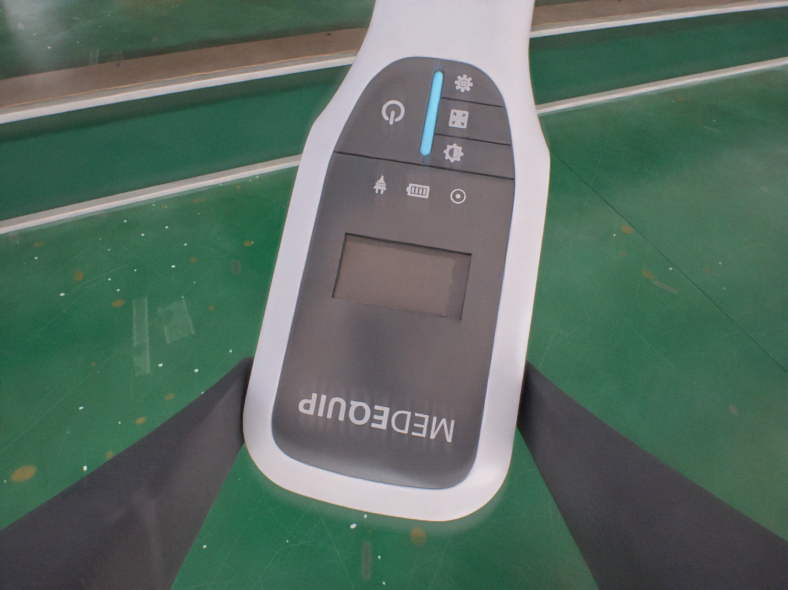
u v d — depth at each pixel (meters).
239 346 0.441
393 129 0.124
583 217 0.589
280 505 0.357
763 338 0.489
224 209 0.554
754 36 1.019
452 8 0.126
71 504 0.068
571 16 0.969
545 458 0.106
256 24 0.869
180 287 0.479
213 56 0.757
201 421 0.096
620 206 0.608
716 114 0.781
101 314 0.452
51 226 0.519
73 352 0.424
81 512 0.067
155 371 0.419
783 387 0.452
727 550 0.060
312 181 0.124
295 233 0.123
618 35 0.956
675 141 0.717
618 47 0.918
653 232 0.581
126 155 0.605
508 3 0.126
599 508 0.079
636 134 0.721
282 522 0.349
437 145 0.123
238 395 0.117
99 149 0.609
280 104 0.703
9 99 0.648
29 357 0.418
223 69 0.734
